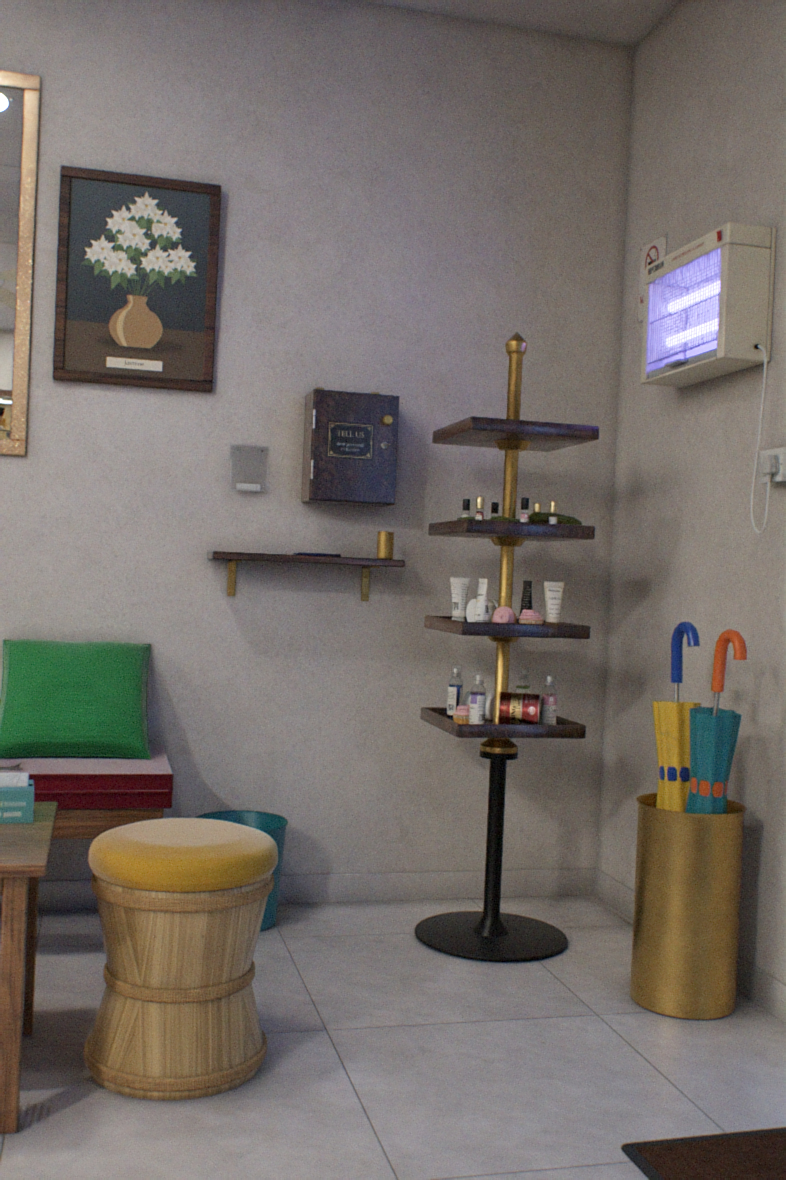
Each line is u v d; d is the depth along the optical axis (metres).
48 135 3.054
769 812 2.608
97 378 3.077
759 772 2.653
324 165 3.236
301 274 3.226
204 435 3.169
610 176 3.448
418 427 3.318
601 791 3.475
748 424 2.757
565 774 3.451
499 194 3.364
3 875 1.841
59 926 2.960
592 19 3.301
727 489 2.839
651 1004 2.541
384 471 3.150
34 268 3.052
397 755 3.322
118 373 3.095
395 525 3.307
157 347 3.117
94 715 2.866
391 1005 2.515
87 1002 2.458
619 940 3.044
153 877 2.005
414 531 3.321
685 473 3.048
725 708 2.808
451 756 3.362
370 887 3.304
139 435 3.127
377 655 3.302
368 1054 2.254
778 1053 2.345
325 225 3.240
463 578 3.082
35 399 3.059
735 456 2.809
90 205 3.056
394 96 3.281
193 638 3.173
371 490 3.142
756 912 2.643
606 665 3.475
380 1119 1.988
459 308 3.341
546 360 3.410
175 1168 1.797
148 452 3.133
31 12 3.037
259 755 3.224
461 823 3.374
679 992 2.507
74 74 3.067
